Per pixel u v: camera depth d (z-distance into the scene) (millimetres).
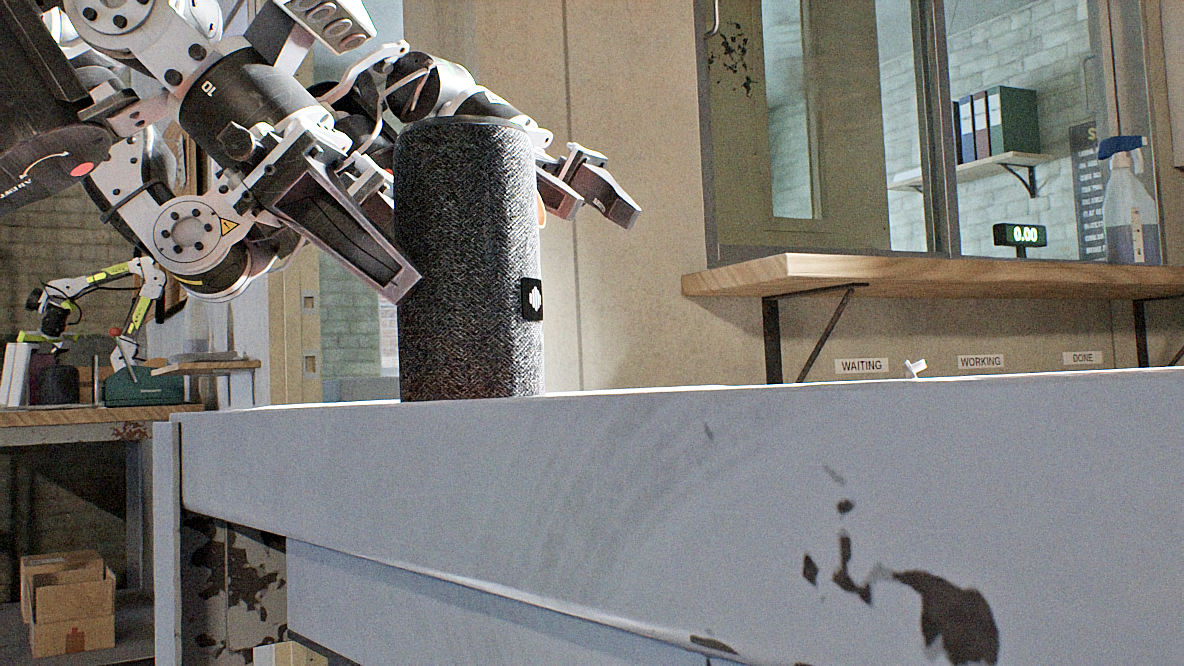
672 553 182
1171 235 2197
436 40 1553
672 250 1556
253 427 389
